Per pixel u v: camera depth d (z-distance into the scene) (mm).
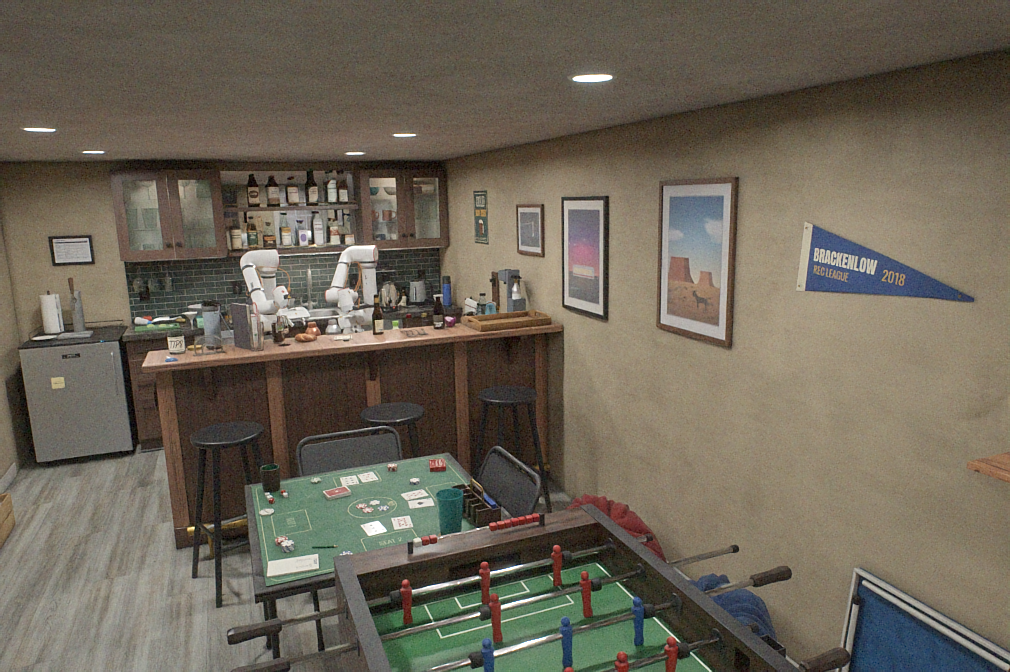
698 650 1577
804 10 1315
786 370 2508
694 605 1576
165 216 5195
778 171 2455
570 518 1998
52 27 1323
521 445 4455
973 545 1919
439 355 4137
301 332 5483
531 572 1917
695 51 1671
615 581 1740
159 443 5275
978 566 1911
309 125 3095
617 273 3525
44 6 1185
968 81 1815
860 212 2157
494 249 5086
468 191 5493
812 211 2331
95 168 5254
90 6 1190
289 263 5897
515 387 3960
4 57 1576
